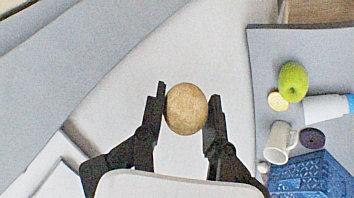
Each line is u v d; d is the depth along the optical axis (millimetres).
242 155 500
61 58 97
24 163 84
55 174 99
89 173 88
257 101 468
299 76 280
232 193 79
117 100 151
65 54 98
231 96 351
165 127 206
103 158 96
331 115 274
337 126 325
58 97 99
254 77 422
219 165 104
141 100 172
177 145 230
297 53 299
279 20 422
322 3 653
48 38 87
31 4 91
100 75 123
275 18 705
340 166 376
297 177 430
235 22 323
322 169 358
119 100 152
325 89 297
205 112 127
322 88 301
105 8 115
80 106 124
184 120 121
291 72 292
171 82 203
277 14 751
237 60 352
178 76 211
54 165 102
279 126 435
